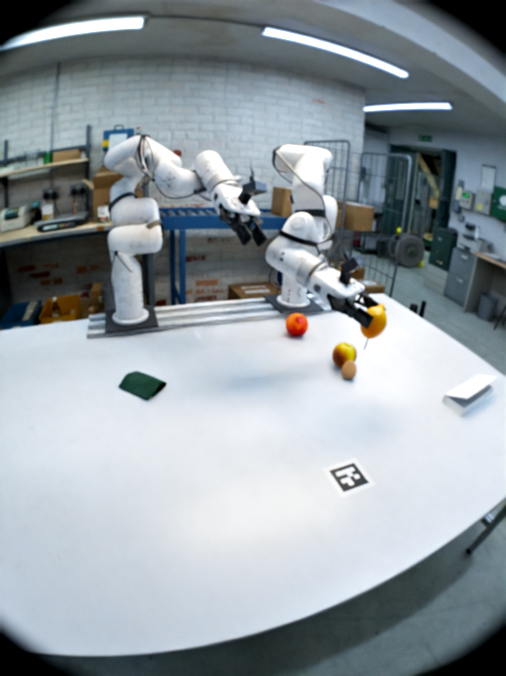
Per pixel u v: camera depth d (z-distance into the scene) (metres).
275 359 1.015
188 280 3.070
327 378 0.940
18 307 2.299
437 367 1.016
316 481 0.622
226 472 0.634
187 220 2.172
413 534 0.497
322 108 2.665
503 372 2.369
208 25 1.483
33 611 0.307
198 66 2.158
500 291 3.383
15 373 0.846
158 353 1.006
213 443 0.702
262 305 1.314
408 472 0.634
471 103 2.101
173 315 1.197
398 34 1.001
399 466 0.651
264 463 0.661
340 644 0.770
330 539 0.503
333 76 2.482
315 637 0.805
